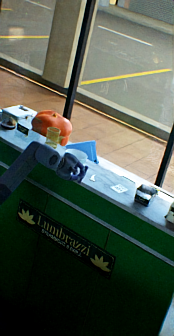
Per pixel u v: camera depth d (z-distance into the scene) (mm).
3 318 2655
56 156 1879
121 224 2099
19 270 2545
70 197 2230
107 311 2260
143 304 2131
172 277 2012
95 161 2572
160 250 2016
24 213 2419
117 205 2057
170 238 1975
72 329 2420
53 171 2253
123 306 2198
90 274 2268
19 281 2565
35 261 2460
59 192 2261
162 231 1989
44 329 2542
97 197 2140
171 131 3661
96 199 2146
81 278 2306
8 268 2592
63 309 2424
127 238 2116
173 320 2333
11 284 2608
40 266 2448
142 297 2125
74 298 2363
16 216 2457
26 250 2480
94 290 2276
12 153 2378
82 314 2357
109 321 2267
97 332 2327
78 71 4055
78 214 2226
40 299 2504
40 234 2388
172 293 2030
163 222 1981
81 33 3918
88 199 2172
